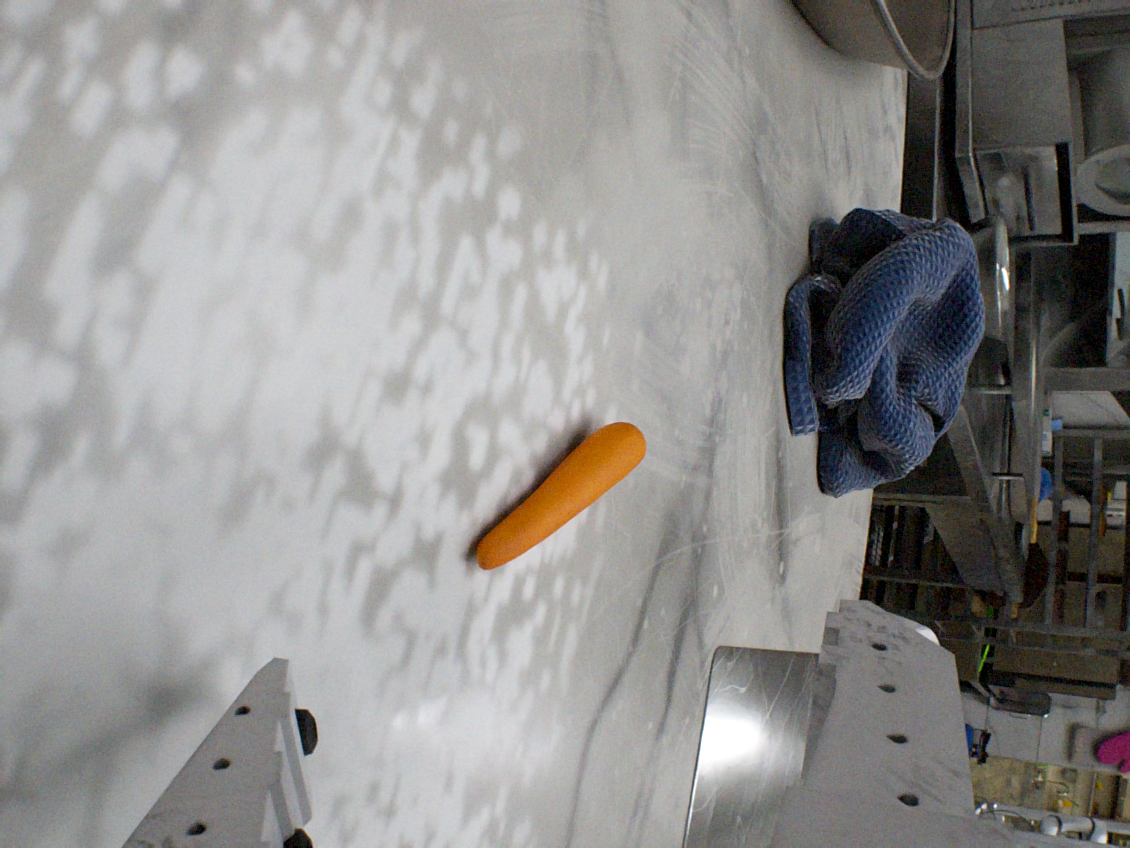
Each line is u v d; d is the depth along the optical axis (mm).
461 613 149
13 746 83
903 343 320
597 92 185
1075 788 6589
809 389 292
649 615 212
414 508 139
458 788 149
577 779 185
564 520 162
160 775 99
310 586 121
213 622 107
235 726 84
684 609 229
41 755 86
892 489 1600
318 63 119
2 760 82
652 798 217
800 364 288
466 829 151
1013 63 892
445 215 144
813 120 322
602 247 188
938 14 428
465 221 148
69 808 88
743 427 262
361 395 129
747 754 274
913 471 2920
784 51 293
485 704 156
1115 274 1208
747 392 264
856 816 55
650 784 216
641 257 203
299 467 119
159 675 100
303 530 119
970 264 304
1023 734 4027
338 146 123
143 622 98
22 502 85
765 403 278
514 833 165
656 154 209
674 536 222
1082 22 871
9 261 83
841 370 283
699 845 243
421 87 137
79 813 89
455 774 148
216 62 104
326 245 122
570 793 183
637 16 200
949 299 314
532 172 165
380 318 131
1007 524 1655
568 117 175
